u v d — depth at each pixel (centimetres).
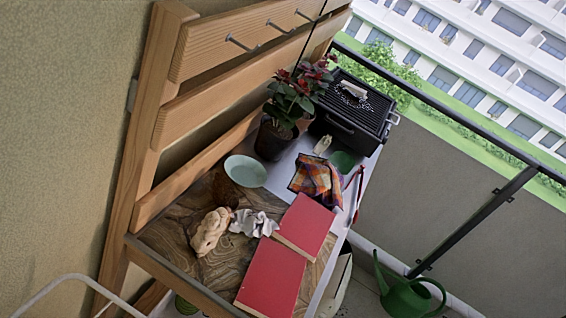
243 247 81.7
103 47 46.1
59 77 42.6
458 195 175.4
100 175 63.5
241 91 80.7
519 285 184.7
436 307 206.4
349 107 134.6
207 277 73.0
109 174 66.1
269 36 76.0
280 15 74.5
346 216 103.5
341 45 163.5
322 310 150.9
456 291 200.7
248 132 109.8
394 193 187.9
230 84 72.0
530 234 170.8
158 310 128.2
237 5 72.3
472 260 188.4
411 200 186.1
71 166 54.6
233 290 73.2
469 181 170.3
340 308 188.8
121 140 63.0
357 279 207.5
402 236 197.9
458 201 176.8
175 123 59.7
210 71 79.1
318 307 151.6
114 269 82.3
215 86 65.8
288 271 79.9
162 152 81.4
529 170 156.7
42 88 41.3
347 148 130.4
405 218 192.1
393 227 197.4
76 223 65.8
